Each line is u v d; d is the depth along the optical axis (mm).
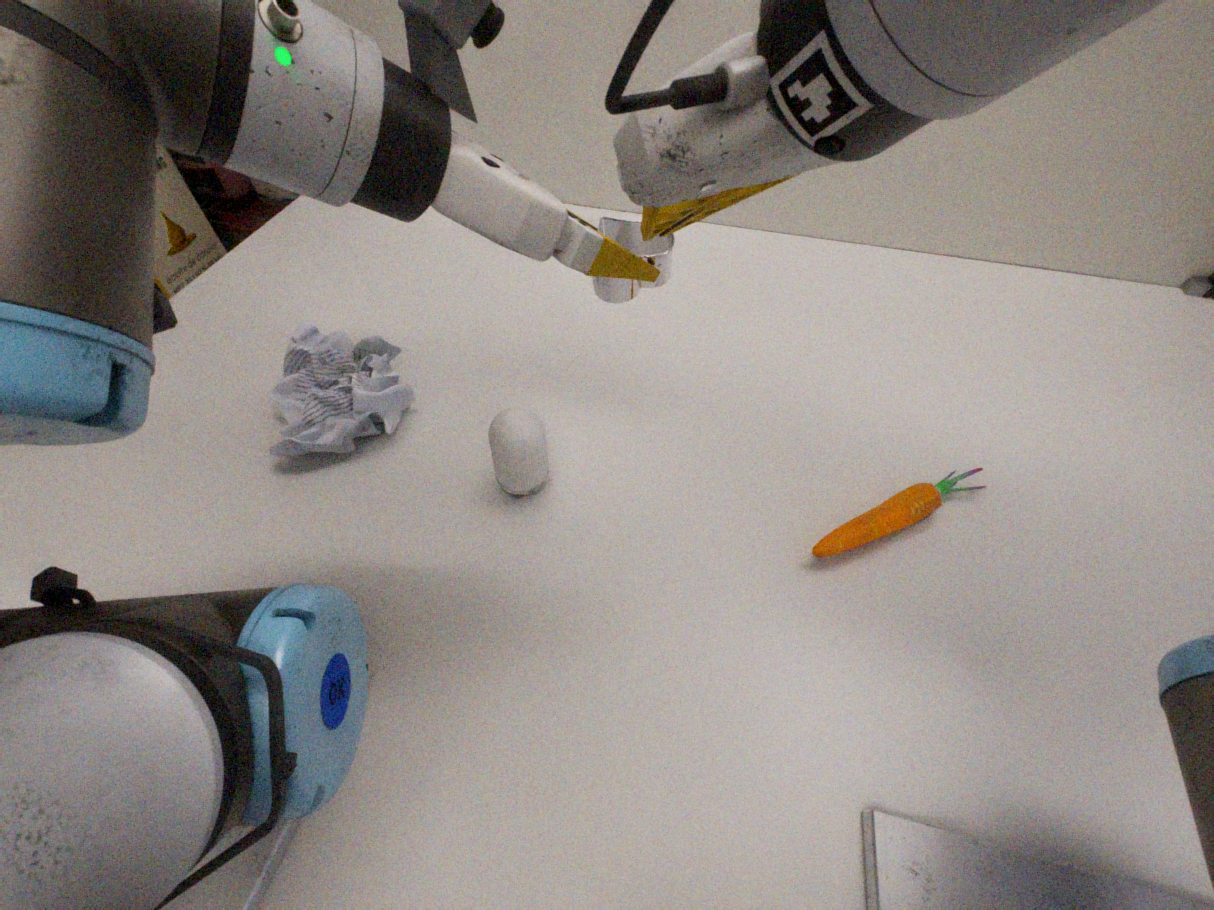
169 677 157
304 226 780
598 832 329
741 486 495
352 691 238
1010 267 732
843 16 114
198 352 604
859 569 443
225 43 158
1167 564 449
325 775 207
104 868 133
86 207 130
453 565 441
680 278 706
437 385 574
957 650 402
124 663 154
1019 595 430
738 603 423
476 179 216
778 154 170
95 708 143
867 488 495
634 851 323
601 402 561
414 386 573
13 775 120
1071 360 611
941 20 101
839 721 370
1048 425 547
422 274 706
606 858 321
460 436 530
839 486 496
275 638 192
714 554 450
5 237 116
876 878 305
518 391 570
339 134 186
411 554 447
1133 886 303
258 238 758
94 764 135
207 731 157
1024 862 310
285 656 189
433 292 681
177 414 544
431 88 209
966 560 449
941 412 557
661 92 136
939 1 99
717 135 154
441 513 473
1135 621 417
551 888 312
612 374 588
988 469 511
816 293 688
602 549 452
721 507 480
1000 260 736
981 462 516
